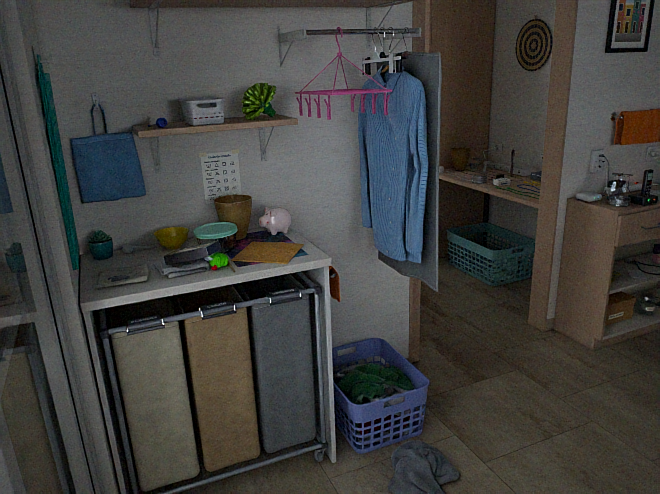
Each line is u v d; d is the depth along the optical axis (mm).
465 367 2856
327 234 2431
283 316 1963
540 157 3782
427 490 1986
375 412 2189
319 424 2286
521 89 3879
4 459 654
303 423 2140
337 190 2389
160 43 1939
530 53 3732
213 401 1948
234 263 1883
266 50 2094
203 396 1921
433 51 3871
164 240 2014
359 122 2276
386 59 1917
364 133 2294
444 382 2732
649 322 3039
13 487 670
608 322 3024
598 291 2862
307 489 2077
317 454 2200
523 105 3887
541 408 2497
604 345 2994
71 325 1548
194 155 2100
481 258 4191
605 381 2680
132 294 1659
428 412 2504
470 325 3302
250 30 2049
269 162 2228
